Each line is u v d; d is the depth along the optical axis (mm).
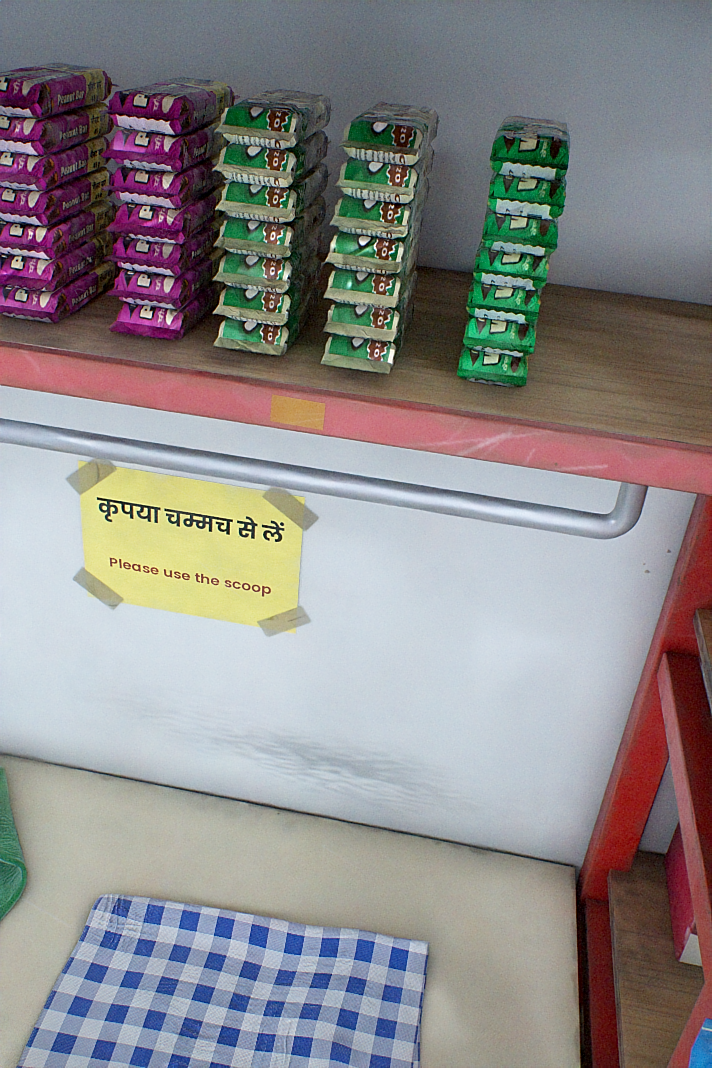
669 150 651
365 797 1005
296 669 935
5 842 931
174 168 483
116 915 885
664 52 623
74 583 929
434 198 693
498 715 920
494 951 902
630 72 632
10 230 513
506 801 974
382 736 959
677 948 863
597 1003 873
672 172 658
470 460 791
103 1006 818
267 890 939
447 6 631
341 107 673
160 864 954
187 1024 812
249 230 490
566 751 928
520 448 483
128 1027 805
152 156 475
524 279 484
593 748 920
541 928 929
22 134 483
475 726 932
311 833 1005
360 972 867
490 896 956
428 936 910
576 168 667
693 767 690
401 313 513
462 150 674
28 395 833
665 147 651
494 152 456
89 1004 819
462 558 840
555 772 944
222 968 859
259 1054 795
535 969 890
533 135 469
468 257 710
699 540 755
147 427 828
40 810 999
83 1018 808
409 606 875
